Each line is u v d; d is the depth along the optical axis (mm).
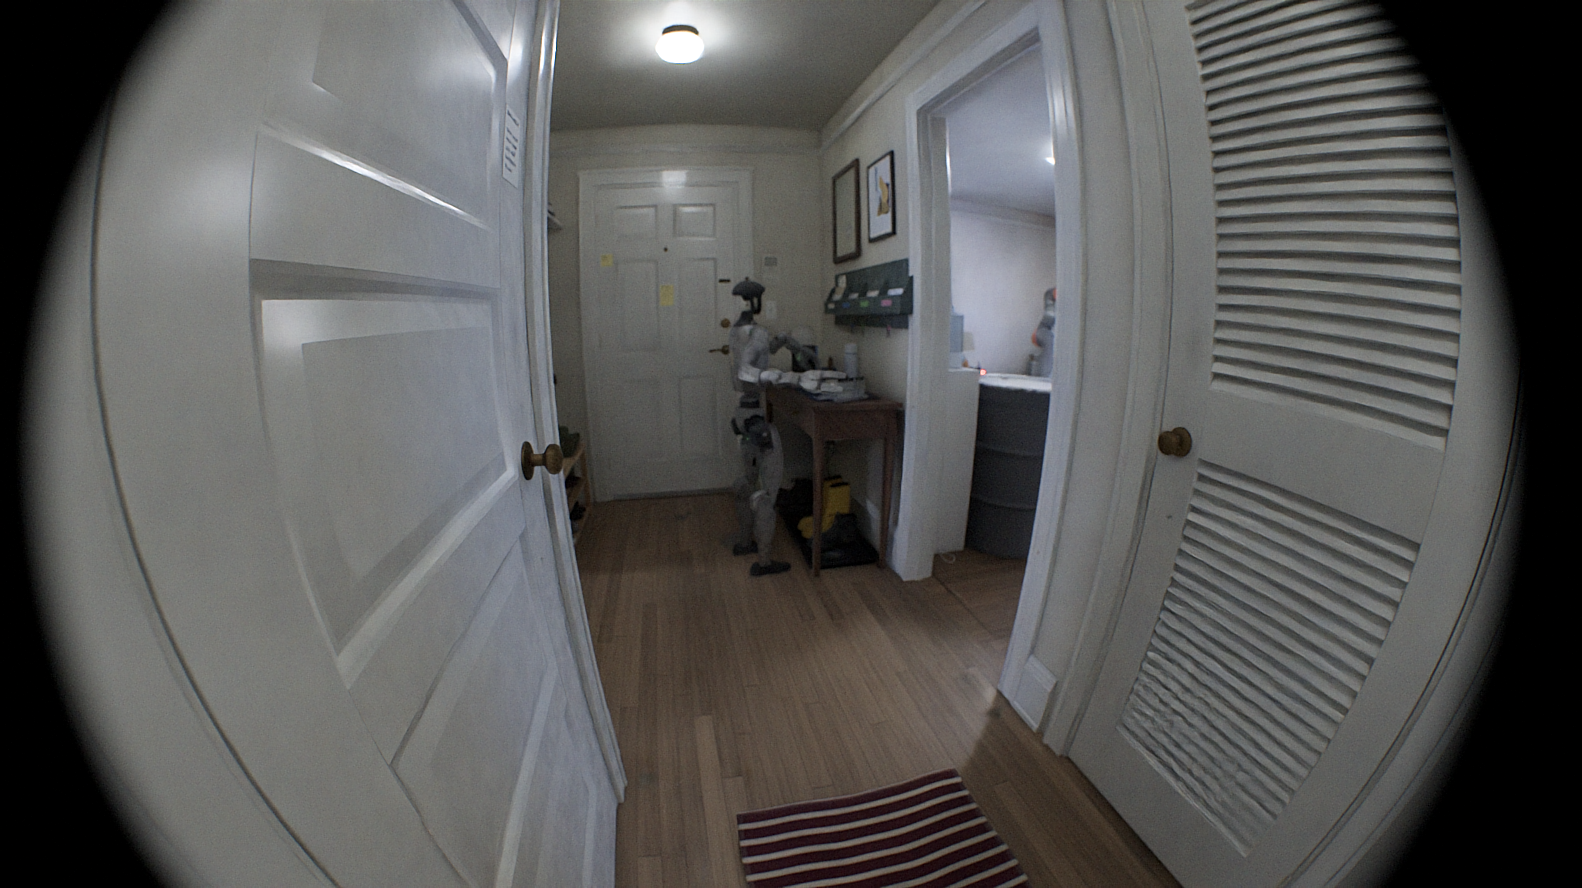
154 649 91
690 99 2384
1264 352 623
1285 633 569
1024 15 987
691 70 2030
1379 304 381
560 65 1802
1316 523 530
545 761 630
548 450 748
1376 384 402
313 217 226
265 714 160
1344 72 299
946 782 1116
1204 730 708
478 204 547
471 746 418
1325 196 433
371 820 220
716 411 3291
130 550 95
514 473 705
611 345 3042
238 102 129
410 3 269
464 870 328
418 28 298
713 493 3406
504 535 627
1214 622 740
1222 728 664
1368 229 365
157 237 102
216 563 150
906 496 2171
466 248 506
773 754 1271
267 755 151
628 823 1015
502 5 472
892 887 833
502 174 600
